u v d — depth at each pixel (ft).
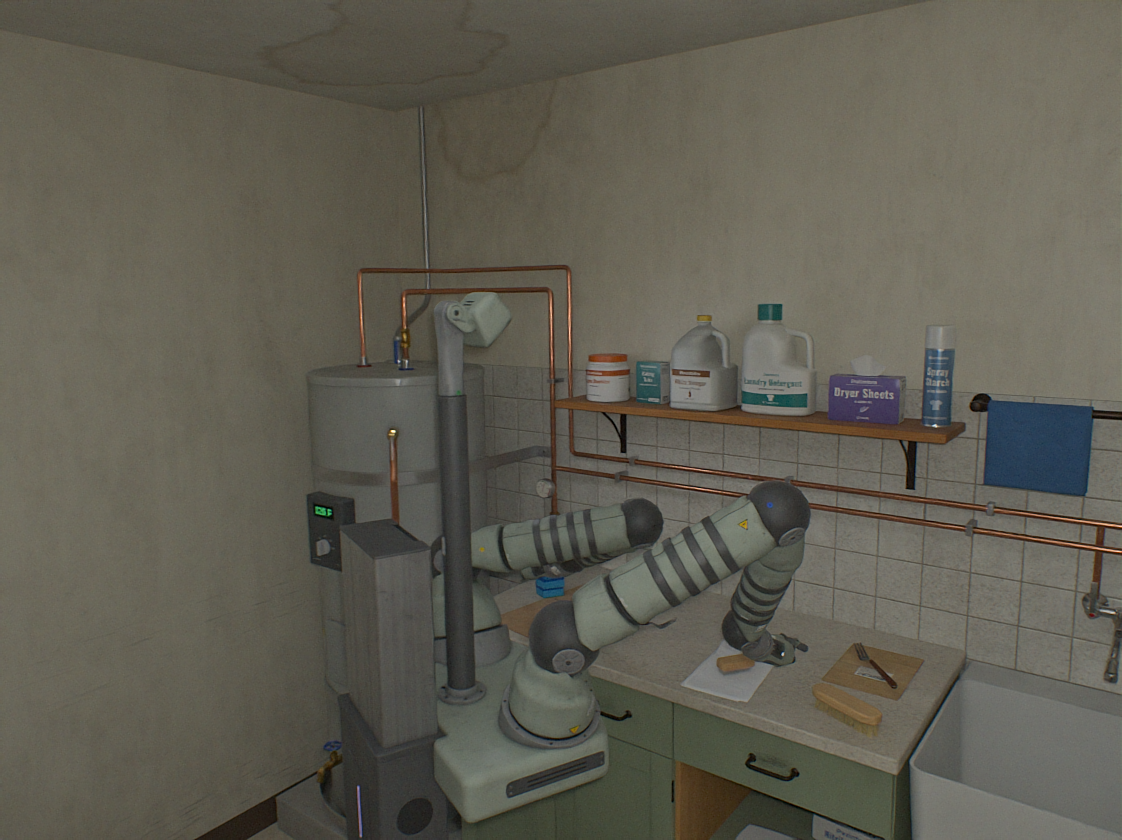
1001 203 6.187
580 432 8.848
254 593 8.910
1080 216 5.899
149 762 8.122
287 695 9.350
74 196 7.188
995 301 6.294
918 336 6.660
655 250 8.015
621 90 8.019
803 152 7.031
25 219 6.903
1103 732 5.867
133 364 7.701
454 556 4.867
